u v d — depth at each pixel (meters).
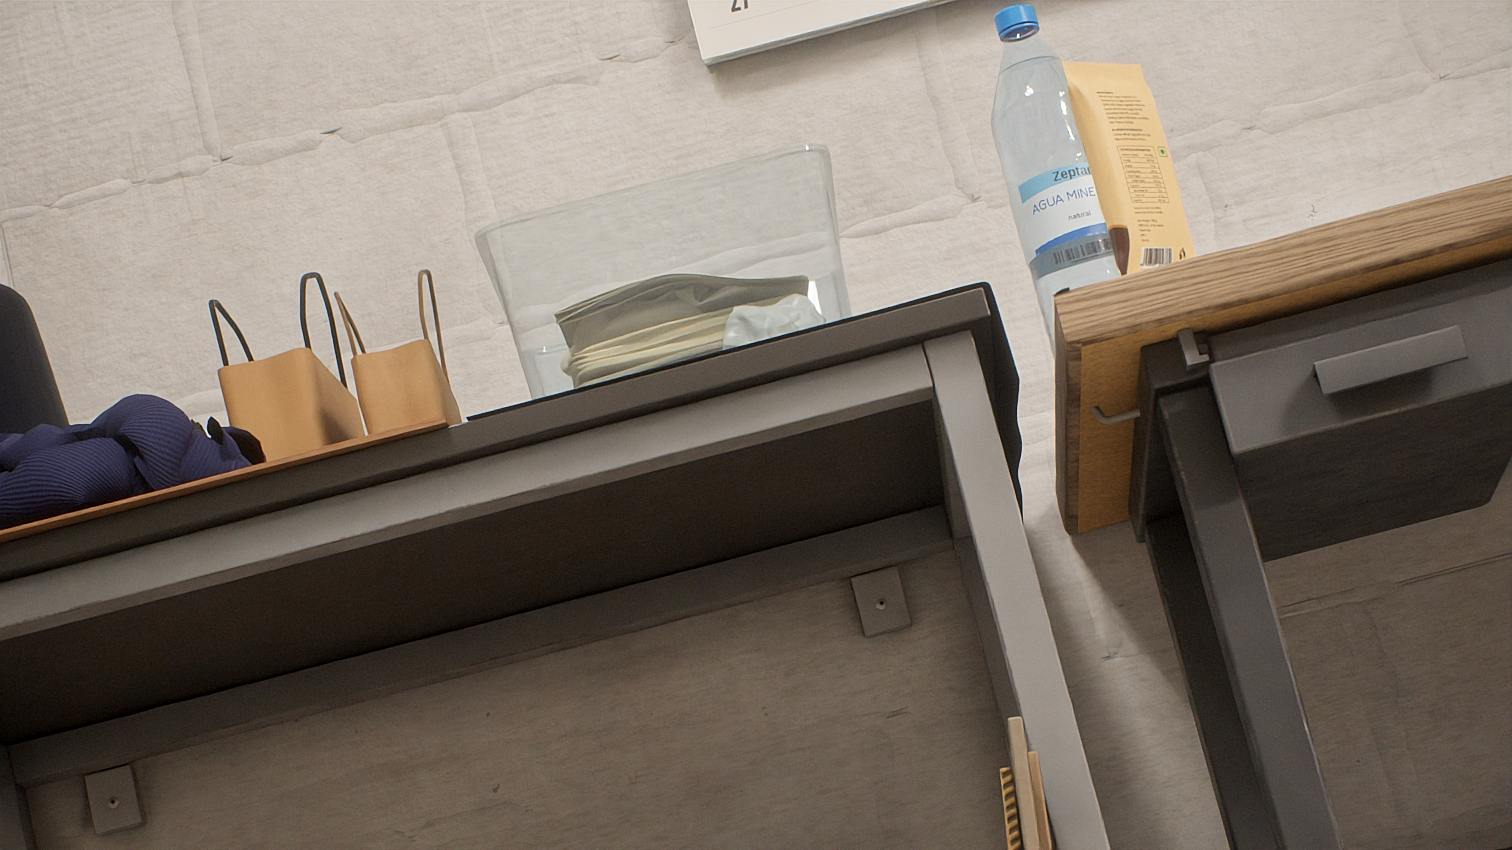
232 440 2.656
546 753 3.087
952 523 2.993
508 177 3.192
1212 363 2.527
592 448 2.582
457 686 3.105
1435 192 3.125
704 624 3.098
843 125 3.178
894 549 3.047
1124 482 2.940
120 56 3.242
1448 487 2.806
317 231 3.195
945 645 3.079
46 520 2.569
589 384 2.781
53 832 3.107
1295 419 2.513
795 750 3.071
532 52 3.213
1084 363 2.565
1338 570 3.066
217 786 3.103
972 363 2.573
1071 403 2.665
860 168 3.169
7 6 3.260
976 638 3.078
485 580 2.934
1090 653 3.067
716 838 3.061
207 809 3.100
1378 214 2.515
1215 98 3.157
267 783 3.100
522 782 3.084
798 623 3.092
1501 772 3.023
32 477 2.601
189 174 3.214
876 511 3.029
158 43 3.242
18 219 3.219
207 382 3.175
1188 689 2.930
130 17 3.249
